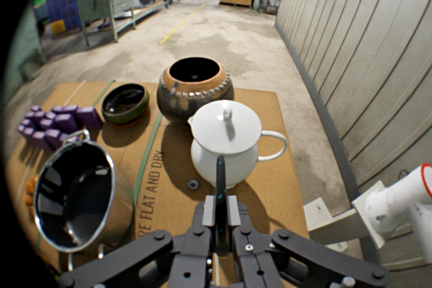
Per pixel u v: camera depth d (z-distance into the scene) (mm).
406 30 605
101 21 2655
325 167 1158
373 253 657
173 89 366
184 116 386
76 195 262
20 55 709
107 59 1575
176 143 461
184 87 366
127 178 352
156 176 380
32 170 221
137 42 1963
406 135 645
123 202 259
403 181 336
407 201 294
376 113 864
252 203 391
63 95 455
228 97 440
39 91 956
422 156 538
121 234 237
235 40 2409
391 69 738
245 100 647
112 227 208
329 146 1306
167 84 371
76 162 277
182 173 405
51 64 1314
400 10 612
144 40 2028
